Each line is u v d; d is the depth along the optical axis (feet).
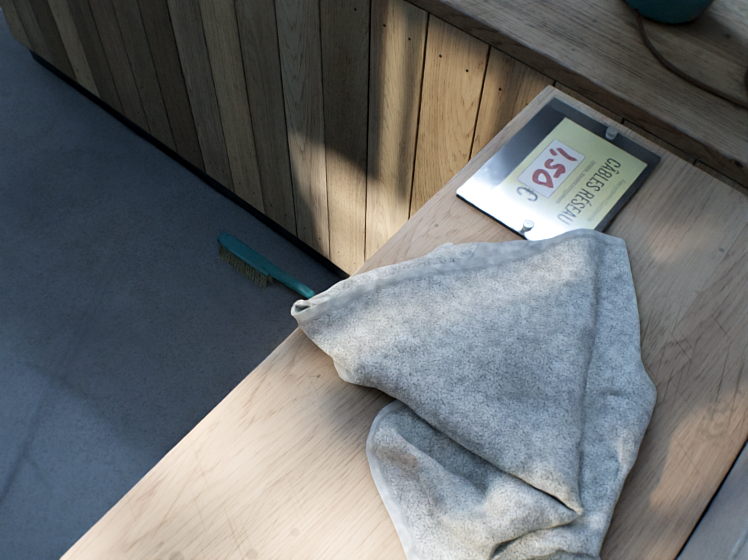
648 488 2.131
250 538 2.034
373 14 3.577
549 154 2.756
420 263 2.360
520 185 2.675
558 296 2.314
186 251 6.090
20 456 5.159
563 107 2.888
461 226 2.598
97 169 6.517
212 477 2.119
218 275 5.978
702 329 2.409
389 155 4.272
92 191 6.389
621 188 2.681
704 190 2.713
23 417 5.310
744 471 1.995
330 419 2.220
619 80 3.001
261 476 2.125
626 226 2.617
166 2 4.728
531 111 2.894
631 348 2.305
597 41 3.121
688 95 2.970
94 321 5.734
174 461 2.140
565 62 3.046
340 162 4.657
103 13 5.383
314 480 2.123
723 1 3.301
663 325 2.413
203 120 5.490
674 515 2.090
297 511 2.076
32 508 4.972
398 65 3.709
